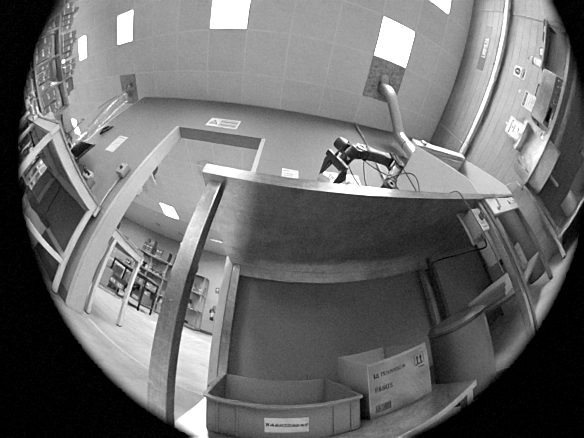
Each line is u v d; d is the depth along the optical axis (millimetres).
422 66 2143
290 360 457
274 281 794
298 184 463
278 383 269
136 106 1955
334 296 769
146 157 1231
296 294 755
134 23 1479
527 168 817
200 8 1655
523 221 519
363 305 728
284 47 2091
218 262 5255
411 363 203
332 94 2466
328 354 497
